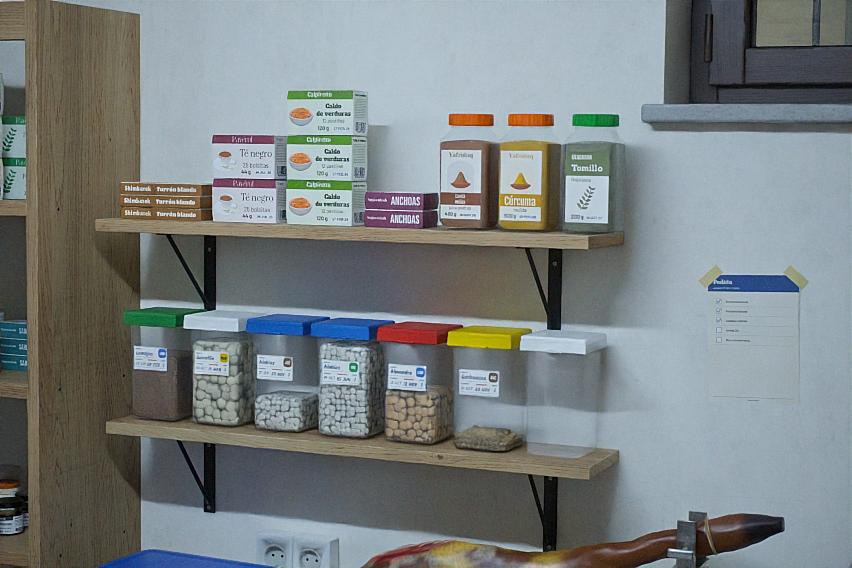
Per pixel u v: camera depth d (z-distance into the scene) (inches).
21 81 122.49
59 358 110.48
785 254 100.18
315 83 112.46
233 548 117.87
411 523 111.91
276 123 113.93
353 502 113.62
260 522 116.79
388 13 109.84
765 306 100.85
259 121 114.46
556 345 100.80
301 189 105.97
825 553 100.51
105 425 115.96
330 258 112.97
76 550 113.35
